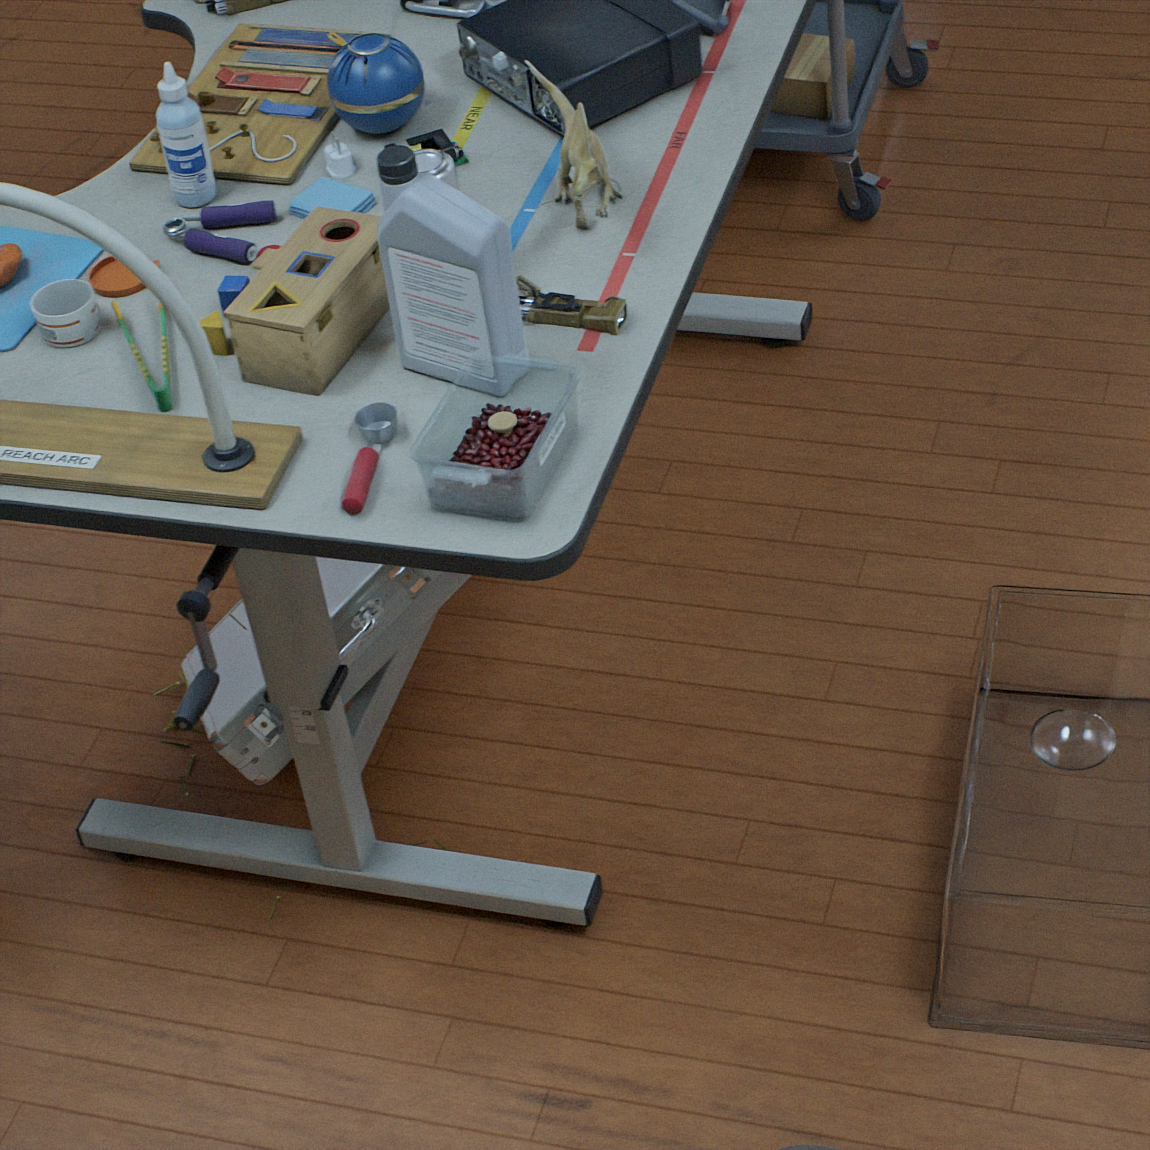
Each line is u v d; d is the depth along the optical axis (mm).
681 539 3632
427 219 2575
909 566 3535
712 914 3109
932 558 3542
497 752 3357
